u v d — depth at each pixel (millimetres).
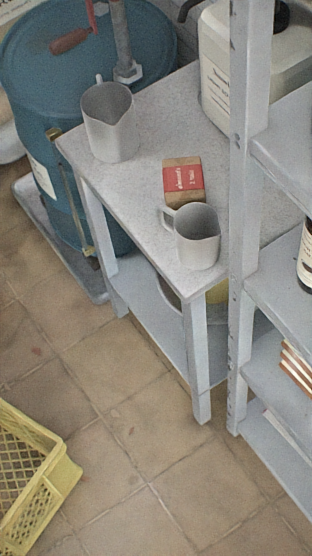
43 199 2092
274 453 1643
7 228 2108
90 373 1877
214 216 1155
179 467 1745
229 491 1708
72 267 1983
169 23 1609
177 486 1723
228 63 1141
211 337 1666
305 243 973
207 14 1144
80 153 1330
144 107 1371
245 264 1057
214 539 1657
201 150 1312
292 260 1102
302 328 1048
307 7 1093
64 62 1591
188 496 1710
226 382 1839
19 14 1888
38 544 1679
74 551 1666
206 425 1790
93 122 1224
